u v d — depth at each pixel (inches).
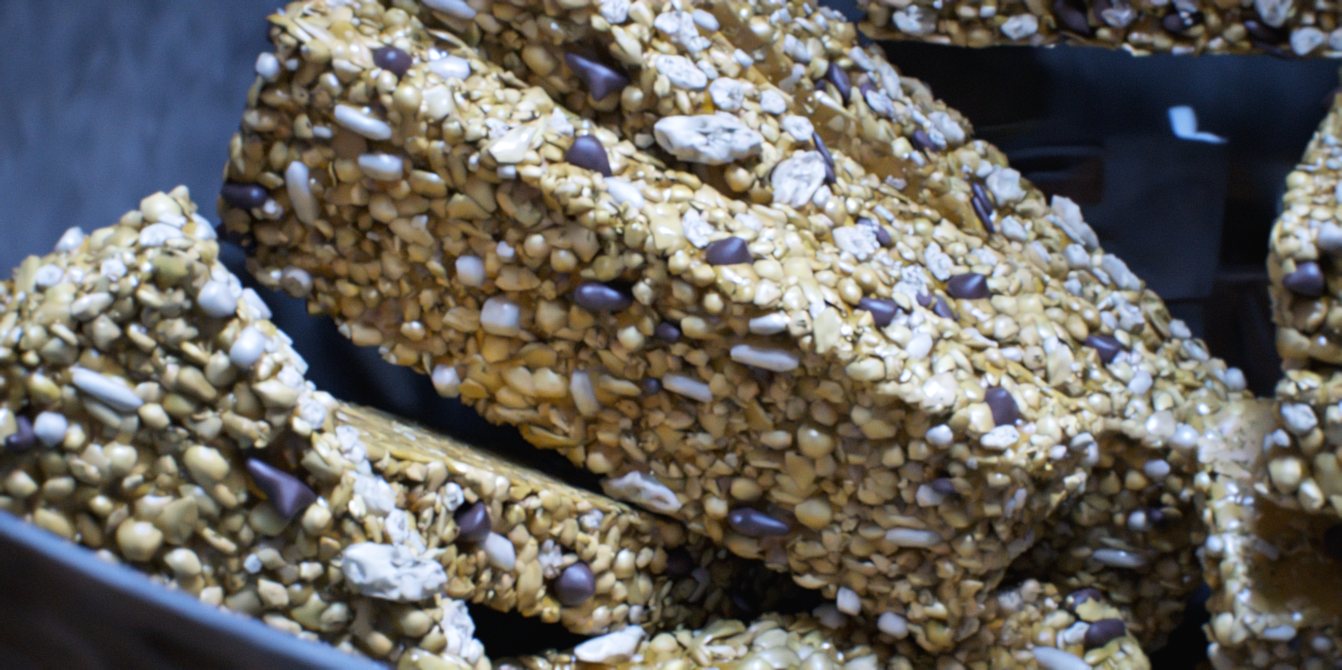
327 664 5.28
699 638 15.04
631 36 14.58
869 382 14.21
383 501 12.70
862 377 14.20
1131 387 15.43
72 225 14.94
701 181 14.78
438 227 14.75
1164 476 15.33
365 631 12.76
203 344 12.35
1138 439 15.28
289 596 12.67
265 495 12.59
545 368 14.90
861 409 14.31
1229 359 17.53
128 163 15.23
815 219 14.76
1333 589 14.21
